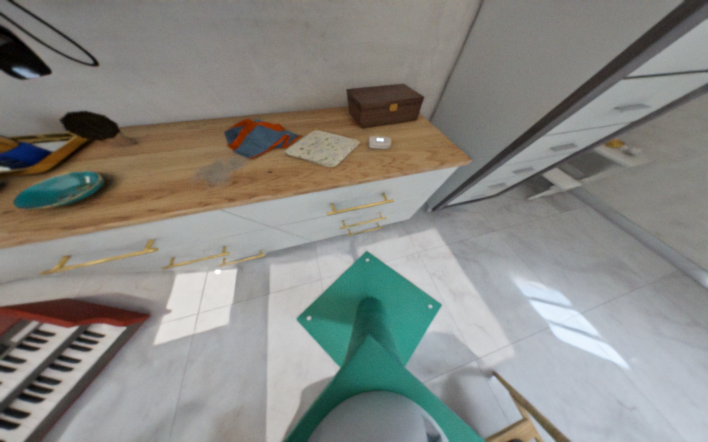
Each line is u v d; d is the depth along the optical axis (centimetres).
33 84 34.2
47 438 56.1
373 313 58.5
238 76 41.6
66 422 58.2
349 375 21.9
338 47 41.3
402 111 45.8
